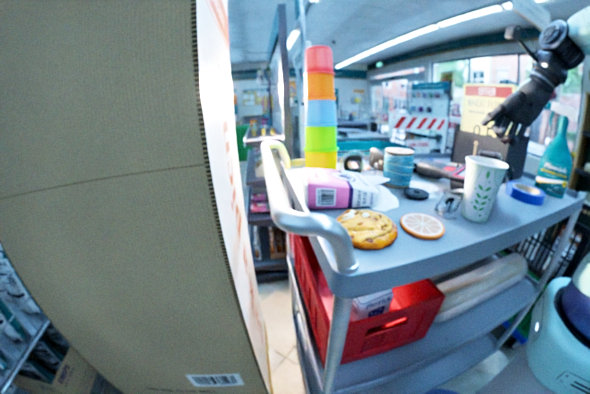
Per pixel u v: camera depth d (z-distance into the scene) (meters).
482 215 0.322
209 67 0.300
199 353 0.448
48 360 0.447
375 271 0.224
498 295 0.529
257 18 4.013
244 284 0.501
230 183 0.473
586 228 0.386
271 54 1.329
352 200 0.402
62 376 0.389
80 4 0.164
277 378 0.799
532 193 0.372
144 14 0.198
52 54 0.180
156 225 0.311
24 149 0.216
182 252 0.336
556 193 0.385
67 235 0.286
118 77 0.223
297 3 1.026
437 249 0.277
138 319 0.381
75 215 0.278
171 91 0.247
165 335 0.409
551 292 0.218
